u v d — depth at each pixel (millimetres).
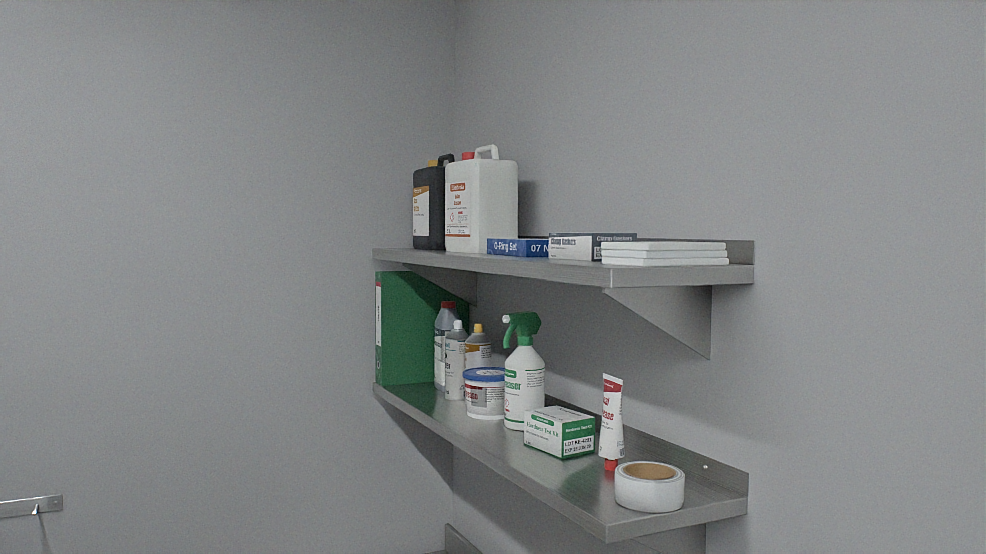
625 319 1531
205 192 1988
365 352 2204
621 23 1523
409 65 2212
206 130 1980
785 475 1168
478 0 2117
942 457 944
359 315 2189
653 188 1442
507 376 1647
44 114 1819
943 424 942
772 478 1192
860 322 1044
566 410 1529
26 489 1848
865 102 1031
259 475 2091
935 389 950
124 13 1882
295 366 2117
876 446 1026
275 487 2112
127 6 1884
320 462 2164
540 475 1339
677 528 1177
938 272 943
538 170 1835
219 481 2045
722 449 1290
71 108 1843
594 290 1629
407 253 1865
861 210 1039
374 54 2165
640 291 1238
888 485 1011
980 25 892
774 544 1191
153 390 1960
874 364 1026
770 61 1178
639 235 1484
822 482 1107
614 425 1350
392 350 2099
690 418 1361
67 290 1862
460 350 1915
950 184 928
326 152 2121
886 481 1014
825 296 1095
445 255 1649
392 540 2274
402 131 2214
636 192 1490
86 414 1896
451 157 1969
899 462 996
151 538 1979
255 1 2015
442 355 2011
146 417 1957
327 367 2157
